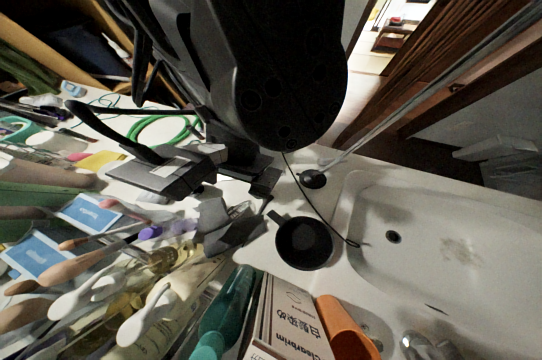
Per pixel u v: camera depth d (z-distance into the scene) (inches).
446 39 4.03
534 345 9.21
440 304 11.53
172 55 2.86
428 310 9.68
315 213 12.93
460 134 45.24
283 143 2.57
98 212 11.02
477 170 47.08
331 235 10.15
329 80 2.09
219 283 10.37
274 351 5.04
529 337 9.74
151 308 5.15
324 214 12.87
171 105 45.73
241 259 11.14
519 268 12.18
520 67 28.51
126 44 26.77
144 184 2.66
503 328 10.36
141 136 18.50
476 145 44.39
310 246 11.41
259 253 11.33
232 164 5.13
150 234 7.78
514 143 38.26
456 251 15.38
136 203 13.69
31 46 20.37
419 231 16.76
